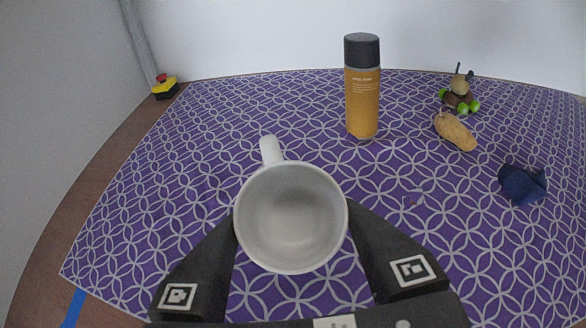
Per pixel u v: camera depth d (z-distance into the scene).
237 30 0.734
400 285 0.104
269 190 0.248
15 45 0.294
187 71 0.855
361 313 0.091
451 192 0.394
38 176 0.426
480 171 0.415
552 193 0.341
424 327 0.078
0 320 0.205
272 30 0.724
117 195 0.489
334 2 0.639
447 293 0.091
